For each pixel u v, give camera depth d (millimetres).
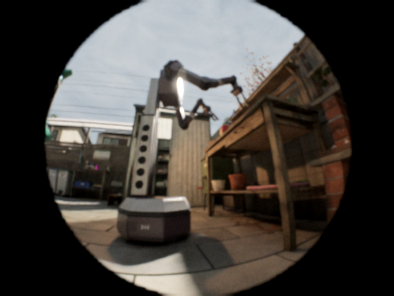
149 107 1138
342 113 596
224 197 2695
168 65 1035
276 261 459
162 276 401
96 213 1481
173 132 2950
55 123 3558
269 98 772
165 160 3840
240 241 742
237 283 351
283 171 648
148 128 1056
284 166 660
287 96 1421
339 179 443
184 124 1350
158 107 1244
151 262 500
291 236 545
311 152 1100
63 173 2907
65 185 2847
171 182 2597
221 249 645
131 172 2870
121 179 3888
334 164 474
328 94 658
